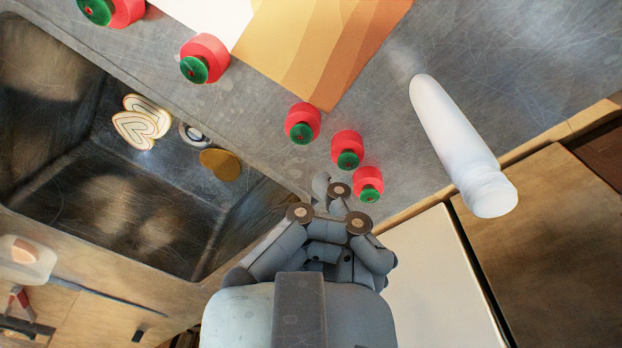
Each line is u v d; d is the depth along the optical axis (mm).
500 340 945
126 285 554
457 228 1385
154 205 558
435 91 185
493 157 142
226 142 283
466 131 149
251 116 259
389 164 287
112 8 179
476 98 231
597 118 1127
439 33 199
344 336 83
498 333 962
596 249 874
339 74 221
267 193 493
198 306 604
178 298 580
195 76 196
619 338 735
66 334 859
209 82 217
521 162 1240
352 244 121
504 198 129
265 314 86
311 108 238
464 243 1312
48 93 333
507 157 1297
